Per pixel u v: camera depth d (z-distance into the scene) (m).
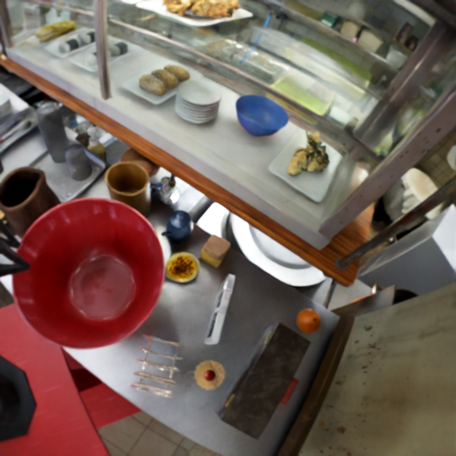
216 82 0.642
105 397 1.069
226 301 0.478
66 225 0.465
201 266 0.603
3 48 0.547
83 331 0.419
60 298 0.454
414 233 1.477
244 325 0.556
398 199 1.883
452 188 0.255
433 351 0.289
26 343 0.456
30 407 0.380
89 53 0.537
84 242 0.514
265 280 0.625
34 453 0.330
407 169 0.285
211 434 0.418
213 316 0.540
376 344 0.429
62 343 0.325
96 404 1.035
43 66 0.523
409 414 0.250
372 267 1.534
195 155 0.479
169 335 0.505
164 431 1.065
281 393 0.434
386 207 2.013
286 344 0.488
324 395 0.455
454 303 0.305
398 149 0.282
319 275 0.905
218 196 0.495
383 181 0.317
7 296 1.160
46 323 0.364
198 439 0.407
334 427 0.362
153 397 0.432
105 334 0.421
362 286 1.113
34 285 0.396
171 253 0.600
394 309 0.445
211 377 0.471
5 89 0.731
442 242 1.059
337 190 0.531
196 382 0.469
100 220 0.499
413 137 0.254
